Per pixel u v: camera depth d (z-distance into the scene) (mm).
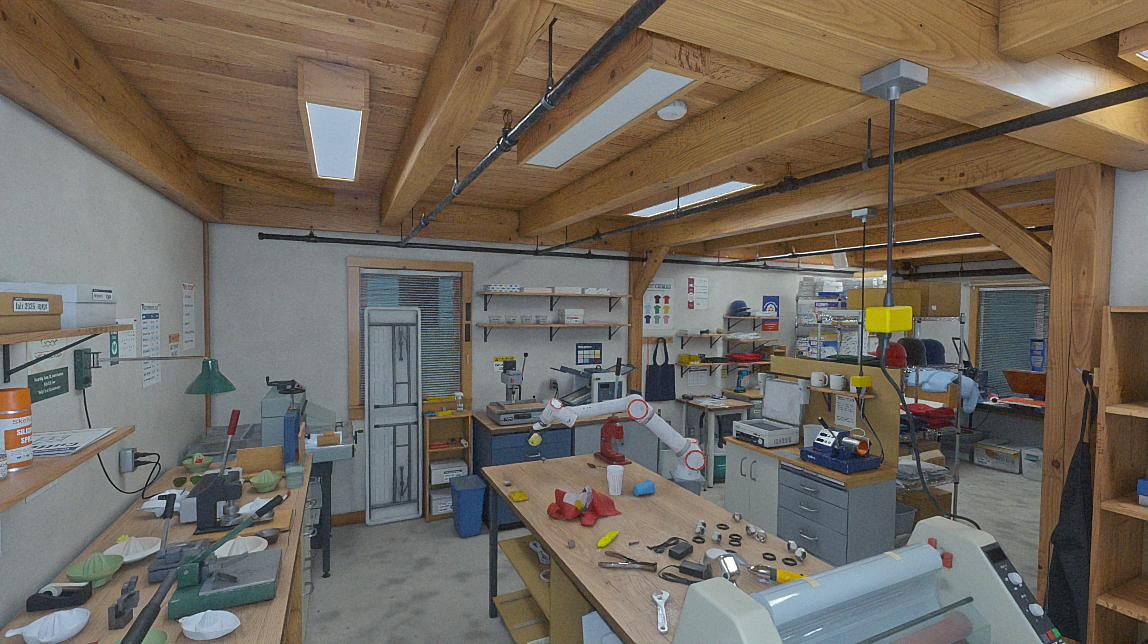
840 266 5316
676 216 2754
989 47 1271
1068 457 2098
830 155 2938
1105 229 2047
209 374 2038
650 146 2720
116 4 1535
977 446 5888
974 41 1242
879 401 3132
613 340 5222
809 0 998
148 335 2578
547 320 4898
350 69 1915
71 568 1646
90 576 1604
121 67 1944
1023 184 3013
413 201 3188
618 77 1703
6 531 1475
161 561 1690
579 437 4322
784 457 3241
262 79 2034
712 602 1084
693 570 1777
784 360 3799
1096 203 2017
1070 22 1159
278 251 3913
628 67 1644
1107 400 1799
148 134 2276
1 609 1451
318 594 3169
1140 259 2003
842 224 4097
